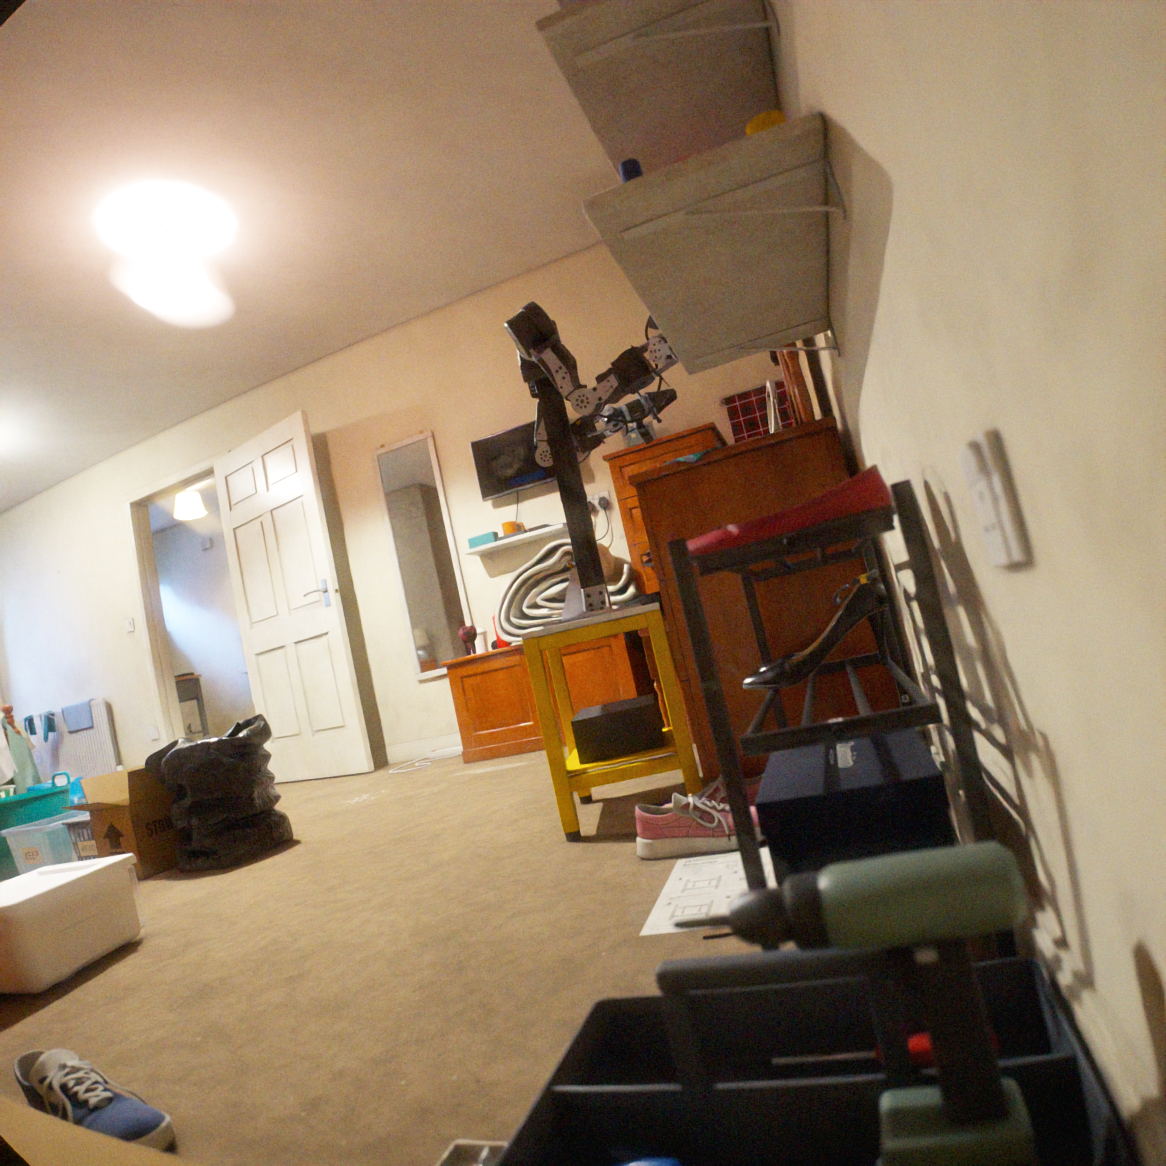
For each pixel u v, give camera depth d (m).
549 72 2.310
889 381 0.767
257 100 2.112
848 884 0.405
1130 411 0.241
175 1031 0.892
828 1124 0.462
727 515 1.471
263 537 3.954
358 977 0.998
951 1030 0.383
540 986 0.864
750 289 1.024
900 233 0.519
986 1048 0.376
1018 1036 0.537
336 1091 0.692
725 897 1.022
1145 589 0.265
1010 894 0.369
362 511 3.927
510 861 1.461
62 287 2.736
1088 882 0.425
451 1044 0.757
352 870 1.653
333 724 3.707
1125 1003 0.375
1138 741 0.303
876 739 0.878
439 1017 0.829
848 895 0.400
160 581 6.588
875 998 0.453
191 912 1.518
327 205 2.736
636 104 0.933
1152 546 0.250
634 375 1.546
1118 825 0.350
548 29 0.772
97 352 3.311
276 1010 0.923
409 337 3.847
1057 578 0.374
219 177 2.409
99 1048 0.855
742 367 3.276
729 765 0.687
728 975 0.480
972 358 0.429
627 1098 0.509
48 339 3.067
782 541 0.692
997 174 0.298
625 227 0.794
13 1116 0.509
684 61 0.866
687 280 0.955
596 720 1.585
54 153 2.034
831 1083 0.463
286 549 3.849
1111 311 0.234
